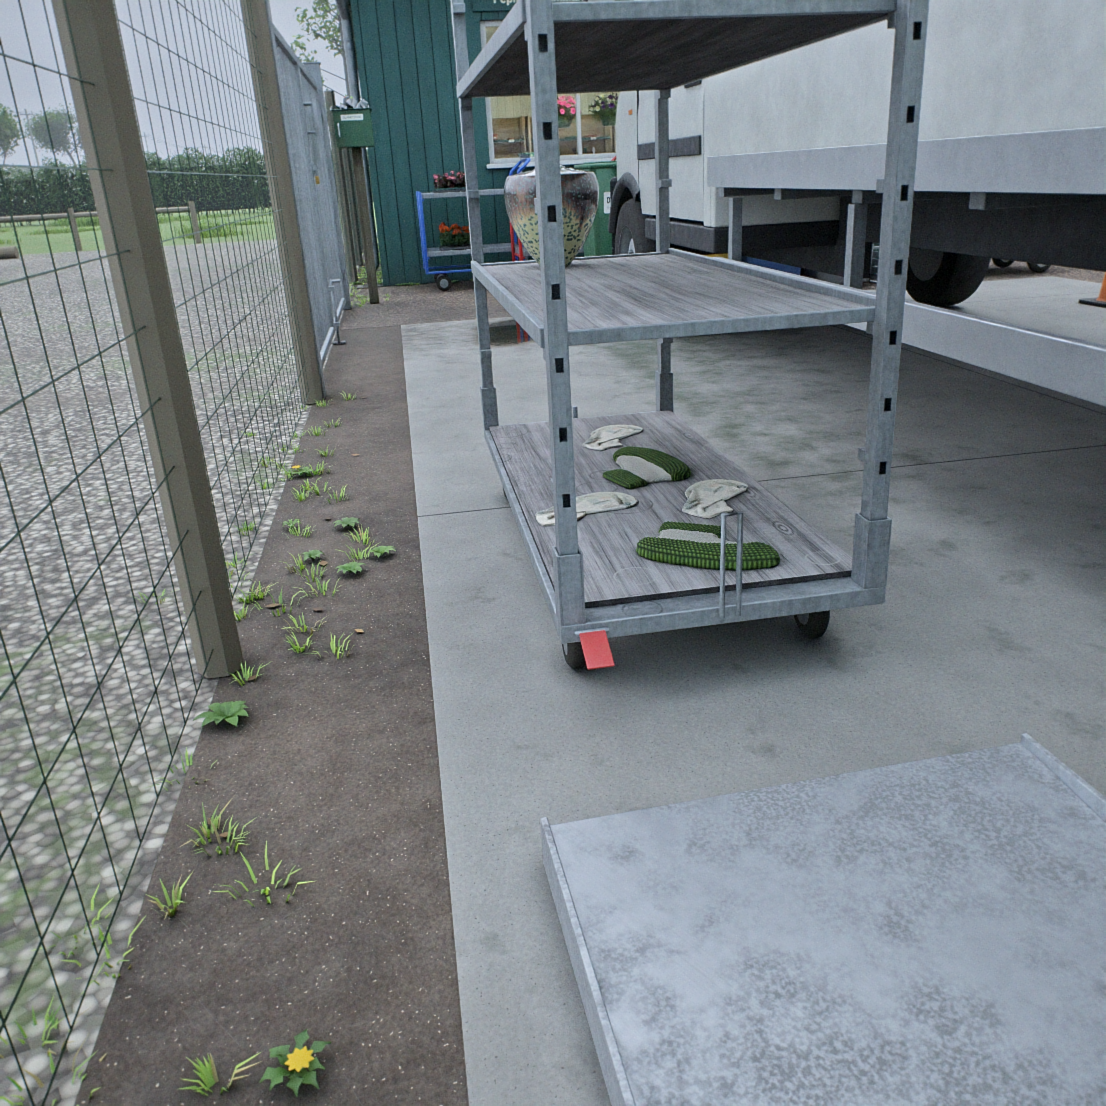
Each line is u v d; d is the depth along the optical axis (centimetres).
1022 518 235.6
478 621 196.4
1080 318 501.8
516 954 112.1
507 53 159.3
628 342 501.7
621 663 176.7
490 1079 96.7
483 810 137.8
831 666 171.8
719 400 368.8
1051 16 172.4
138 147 148.0
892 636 181.3
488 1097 94.9
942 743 147.7
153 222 152.1
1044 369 184.8
